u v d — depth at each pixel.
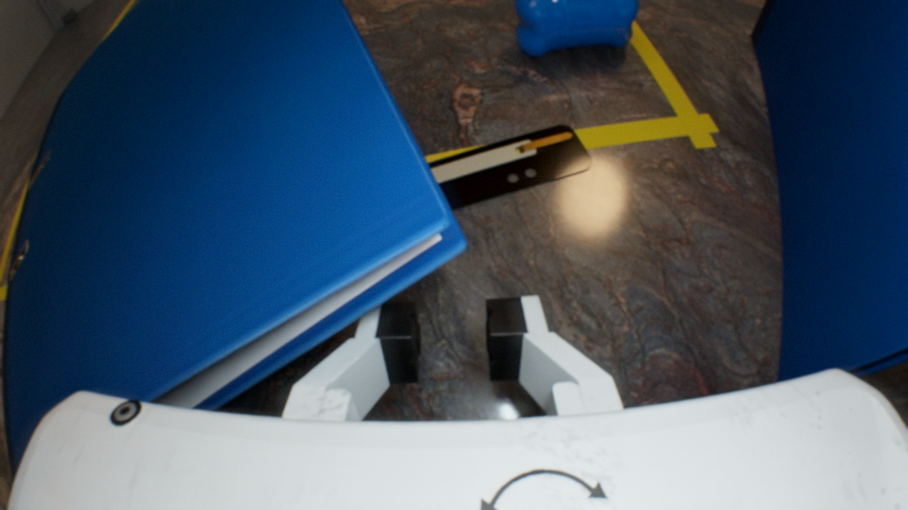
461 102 0.233
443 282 0.186
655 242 0.183
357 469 0.058
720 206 0.187
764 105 0.214
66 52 0.432
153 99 0.130
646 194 0.194
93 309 0.099
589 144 0.210
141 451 0.057
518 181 0.203
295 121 0.091
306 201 0.080
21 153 0.319
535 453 0.060
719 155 0.200
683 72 0.230
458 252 0.080
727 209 0.186
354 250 0.073
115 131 0.136
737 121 0.209
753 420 0.059
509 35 0.257
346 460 0.060
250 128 0.096
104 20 0.442
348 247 0.073
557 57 0.243
